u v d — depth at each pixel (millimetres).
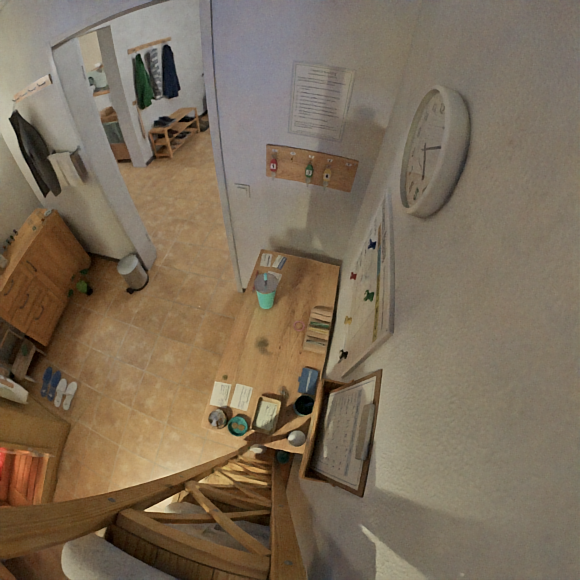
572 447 68
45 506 123
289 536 313
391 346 429
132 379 1709
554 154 108
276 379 1087
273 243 1554
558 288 112
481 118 210
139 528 207
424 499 188
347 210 1217
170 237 2415
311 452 633
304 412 1020
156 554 192
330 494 498
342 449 470
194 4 2075
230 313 2057
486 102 194
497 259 188
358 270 860
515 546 66
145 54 1972
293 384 1081
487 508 110
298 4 468
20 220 1394
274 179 1151
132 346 1839
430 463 208
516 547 65
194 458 1488
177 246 2362
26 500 884
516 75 128
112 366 1735
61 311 1822
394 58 572
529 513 73
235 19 530
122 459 1395
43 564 633
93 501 198
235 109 865
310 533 521
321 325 1178
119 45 1529
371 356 533
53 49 477
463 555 101
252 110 861
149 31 1768
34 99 703
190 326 1973
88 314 1928
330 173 1025
